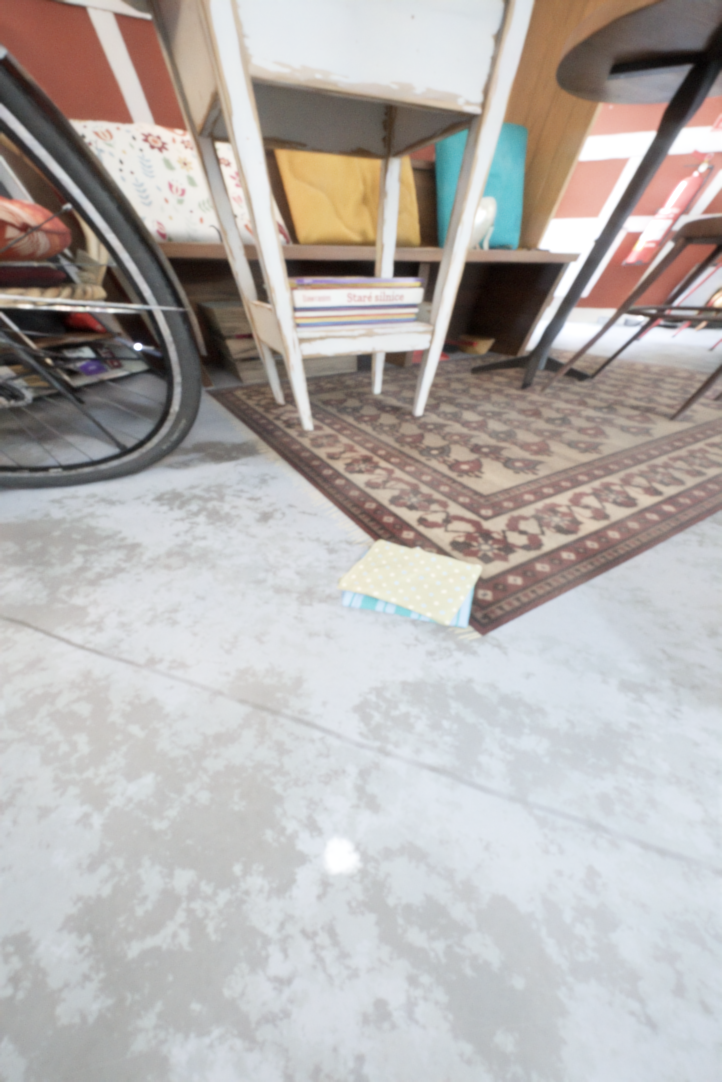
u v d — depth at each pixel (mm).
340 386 1035
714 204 1709
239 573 401
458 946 180
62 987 169
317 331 543
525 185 1087
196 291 1036
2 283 449
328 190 840
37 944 180
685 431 748
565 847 211
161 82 827
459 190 436
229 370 1188
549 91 923
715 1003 166
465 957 177
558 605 363
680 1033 159
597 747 255
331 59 305
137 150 714
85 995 167
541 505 511
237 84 298
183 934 183
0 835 215
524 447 679
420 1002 166
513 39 326
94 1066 152
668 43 503
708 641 328
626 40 496
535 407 878
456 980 171
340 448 674
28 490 551
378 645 324
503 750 253
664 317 683
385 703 280
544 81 922
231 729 264
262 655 315
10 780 238
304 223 876
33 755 250
